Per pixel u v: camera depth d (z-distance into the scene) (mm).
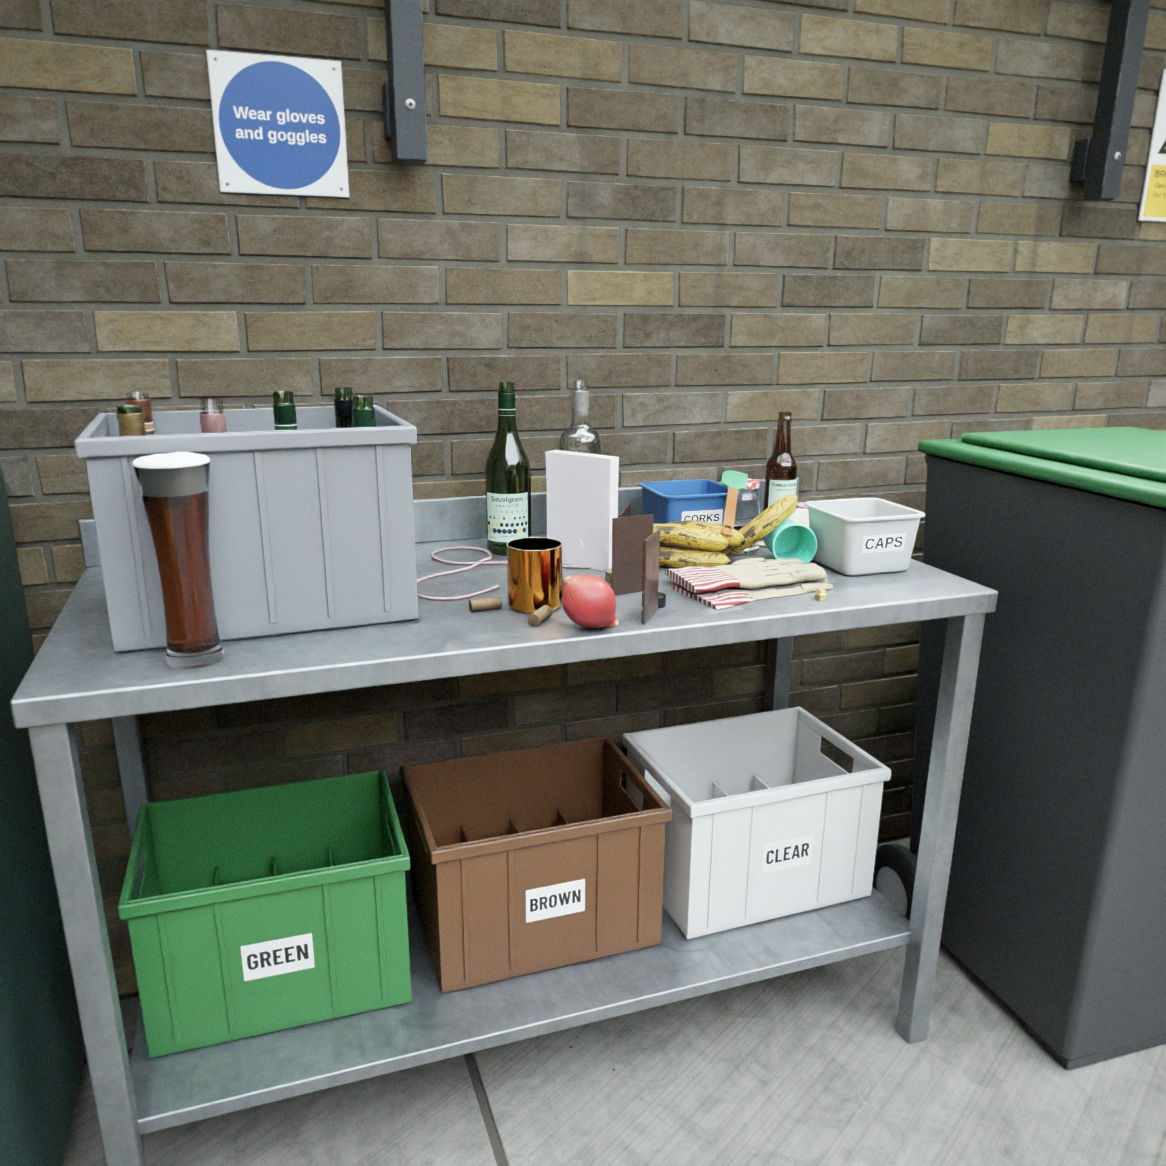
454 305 1673
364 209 1578
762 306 1865
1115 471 1441
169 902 1319
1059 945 1622
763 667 2108
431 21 1537
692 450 1901
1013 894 1718
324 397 1644
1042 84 1936
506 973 1550
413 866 1715
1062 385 2165
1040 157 1978
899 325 1979
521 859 1498
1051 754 1583
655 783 1881
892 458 2066
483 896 1494
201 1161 1480
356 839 1699
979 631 1498
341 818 1678
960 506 1723
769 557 1665
